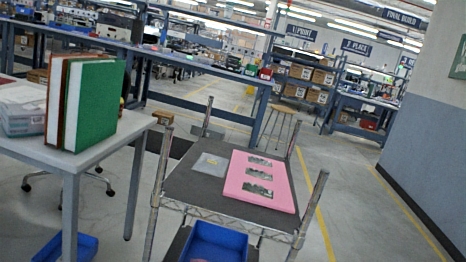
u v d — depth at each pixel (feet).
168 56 10.331
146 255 2.796
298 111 23.454
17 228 4.536
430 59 10.674
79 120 2.692
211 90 22.973
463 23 8.880
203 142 4.189
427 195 8.847
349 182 10.671
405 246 7.061
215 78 31.113
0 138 2.663
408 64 33.156
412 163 10.261
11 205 5.016
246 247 4.242
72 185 2.774
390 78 33.933
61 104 2.681
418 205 9.165
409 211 9.304
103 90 2.991
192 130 11.514
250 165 3.687
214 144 4.220
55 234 4.706
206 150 3.915
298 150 13.012
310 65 17.185
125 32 11.407
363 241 6.915
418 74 11.380
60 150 2.779
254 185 3.116
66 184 2.779
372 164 13.764
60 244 4.484
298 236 2.501
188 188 2.831
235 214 2.592
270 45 11.981
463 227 6.842
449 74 9.166
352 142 17.335
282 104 24.970
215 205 2.655
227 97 21.693
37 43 13.220
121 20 11.305
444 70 9.573
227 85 28.095
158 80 21.479
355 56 33.918
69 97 2.636
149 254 2.810
